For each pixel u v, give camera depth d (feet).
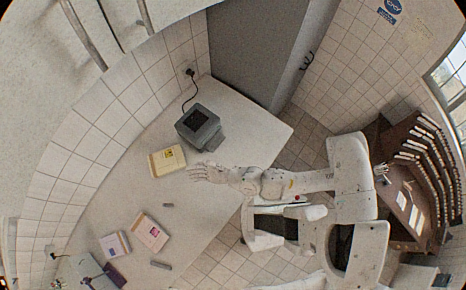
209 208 2.334
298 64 2.744
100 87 1.442
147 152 2.566
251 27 1.792
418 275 2.171
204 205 2.345
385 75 2.830
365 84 3.563
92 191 2.196
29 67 0.221
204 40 2.429
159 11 0.669
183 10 0.791
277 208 3.520
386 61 2.525
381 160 3.231
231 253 4.639
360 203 0.813
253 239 3.758
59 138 1.208
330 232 1.068
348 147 0.995
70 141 1.395
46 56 0.286
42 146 0.481
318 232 1.241
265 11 1.463
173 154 2.473
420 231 2.473
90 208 2.163
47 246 1.225
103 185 2.327
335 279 0.780
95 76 0.628
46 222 1.243
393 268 4.014
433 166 2.371
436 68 1.363
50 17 0.174
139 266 1.938
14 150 0.277
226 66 2.829
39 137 0.443
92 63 0.561
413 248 2.844
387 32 1.919
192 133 2.207
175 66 2.348
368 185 0.836
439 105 1.837
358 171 0.884
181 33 1.933
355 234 0.641
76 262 1.358
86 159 1.795
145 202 2.302
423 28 0.945
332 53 3.628
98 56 0.481
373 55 2.718
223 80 3.272
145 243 2.003
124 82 1.728
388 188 2.986
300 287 1.373
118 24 0.533
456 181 1.605
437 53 0.996
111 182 2.358
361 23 2.290
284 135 2.760
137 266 1.933
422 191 2.942
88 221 2.076
